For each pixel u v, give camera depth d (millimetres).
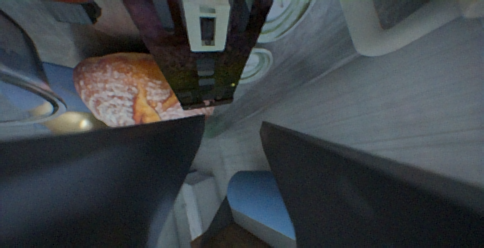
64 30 126
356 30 105
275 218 196
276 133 59
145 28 62
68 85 191
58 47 139
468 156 140
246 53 104
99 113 166
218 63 107
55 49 140
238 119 443
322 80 242
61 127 255
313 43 226
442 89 146
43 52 140
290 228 176
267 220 214
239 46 95
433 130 155
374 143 197
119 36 144
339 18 193
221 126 553
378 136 193
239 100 423
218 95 167
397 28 86
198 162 997
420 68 156
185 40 74
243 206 268
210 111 270
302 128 286
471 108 135
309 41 230
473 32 129
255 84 355
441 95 147
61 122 253
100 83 142
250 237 489
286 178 52
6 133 271
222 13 65
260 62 246
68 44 139
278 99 302
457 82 139
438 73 147
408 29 81
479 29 127
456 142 144
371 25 97
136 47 162
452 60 140
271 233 419
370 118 197
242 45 89
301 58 246
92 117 282
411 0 142
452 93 142
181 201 1534
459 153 144
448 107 145
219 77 127
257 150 419
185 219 1510
